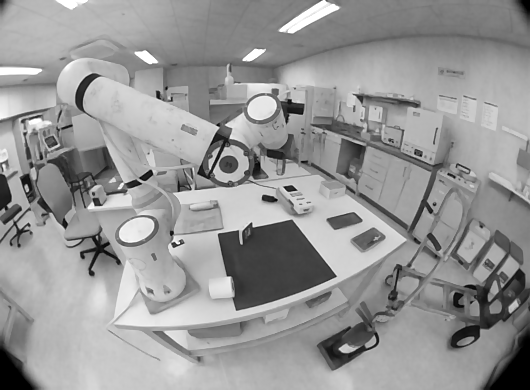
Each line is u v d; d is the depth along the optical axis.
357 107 2.794
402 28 1.307
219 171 0.274
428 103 1.522
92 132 1.977
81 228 0.933
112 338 0.562
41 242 0.976
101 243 1.349
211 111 0.979
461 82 0.975
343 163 2.855
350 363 0.571
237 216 0.780
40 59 0.818
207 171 0.271
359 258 0.536
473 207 1.044
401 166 1.685
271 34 2.541
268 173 1.233
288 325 0.741
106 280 0.983
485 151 0.865
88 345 0.408
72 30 0.809
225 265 0.524
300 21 1.846
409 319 0.722
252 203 0.882
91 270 0.976
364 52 2.290
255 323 0.756
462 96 1.023
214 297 0.388
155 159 1.036
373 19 1.380
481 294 0.394
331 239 0.640
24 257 0.630
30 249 0.782
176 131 0.245
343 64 2.842
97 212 0.880
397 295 0.740
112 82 0.209
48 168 0.786
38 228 1.135
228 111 1.011
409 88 1.740
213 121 1.006
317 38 2.523
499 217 0.666
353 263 0.519
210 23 1.974
